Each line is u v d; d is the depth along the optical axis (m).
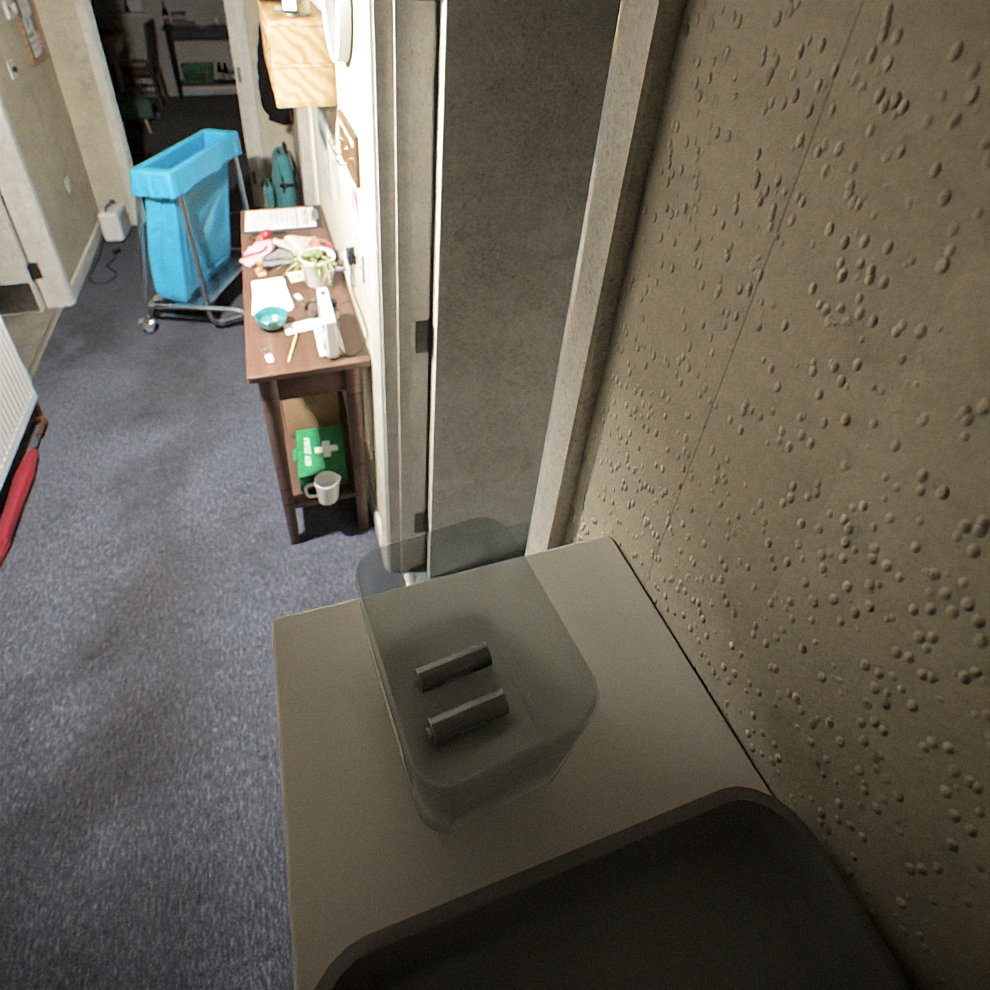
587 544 0.472
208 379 2.886
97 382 2.834
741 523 0.334
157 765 1.556
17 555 2.051
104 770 1.543
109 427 2.587
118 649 1.800
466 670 0.373
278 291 2.031
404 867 0.304
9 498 2.193
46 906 1.325
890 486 0.245
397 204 1.300
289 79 1.642
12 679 1.718
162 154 2.865
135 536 2.134
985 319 0.203
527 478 1.883
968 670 0.225
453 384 1.580
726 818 0.310
